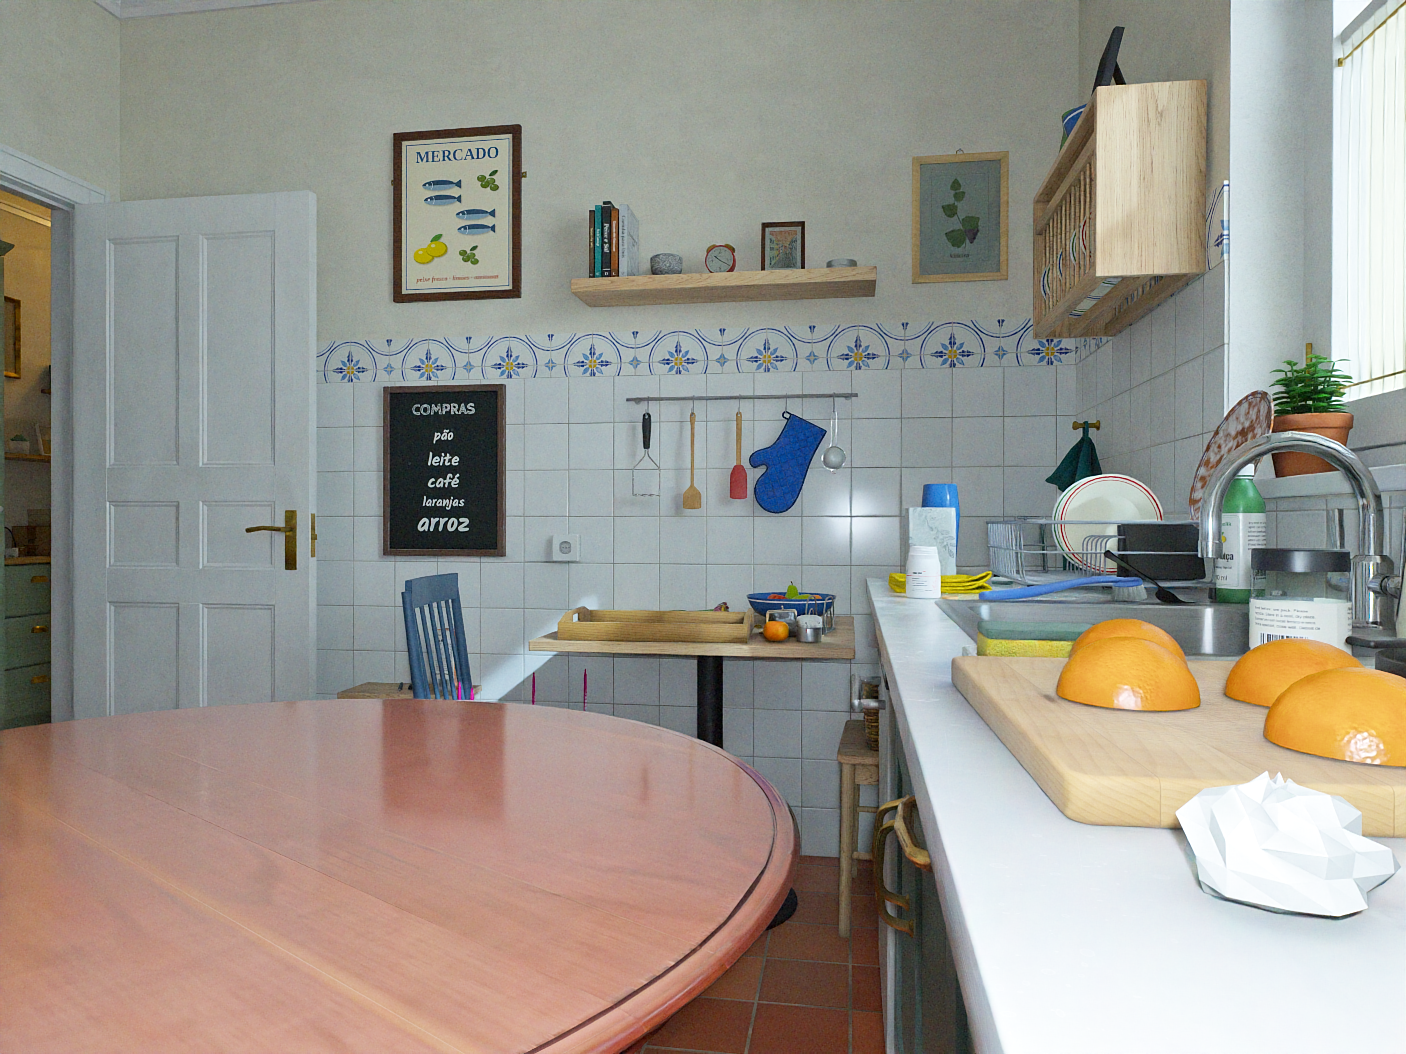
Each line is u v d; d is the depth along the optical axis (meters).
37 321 4.677
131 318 2.957
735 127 2.829
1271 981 0.236
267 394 2.881
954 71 2.724
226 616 2.907
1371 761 0.371
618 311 2.891
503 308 2.952
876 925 2.313
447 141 2.971
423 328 2.997
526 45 2.936
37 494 4.680
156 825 0.795
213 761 1.007
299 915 0.613
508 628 2.947
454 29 2.975
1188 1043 0.208
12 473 4.540
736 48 2.828
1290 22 1.584
